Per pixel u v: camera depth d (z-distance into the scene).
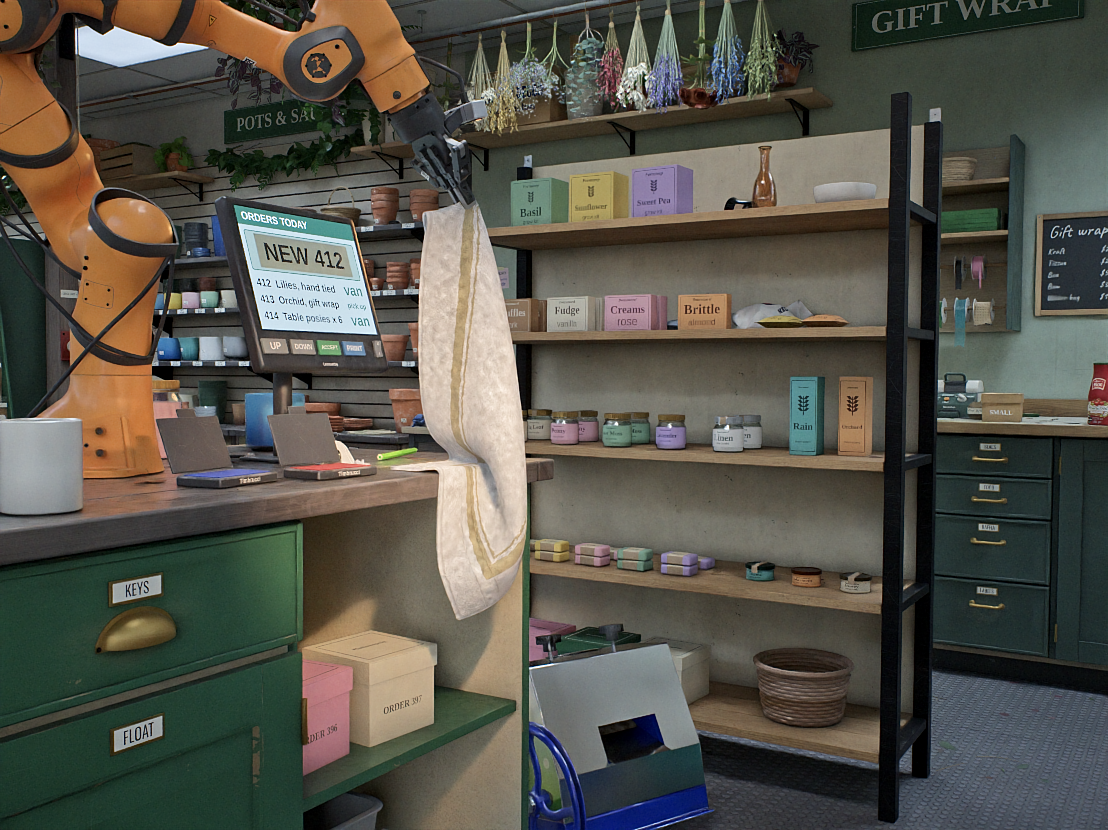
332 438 1.622
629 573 2.985
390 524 2.032
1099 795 2.780
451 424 1.681
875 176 2.938
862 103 4.697
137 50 5.744
